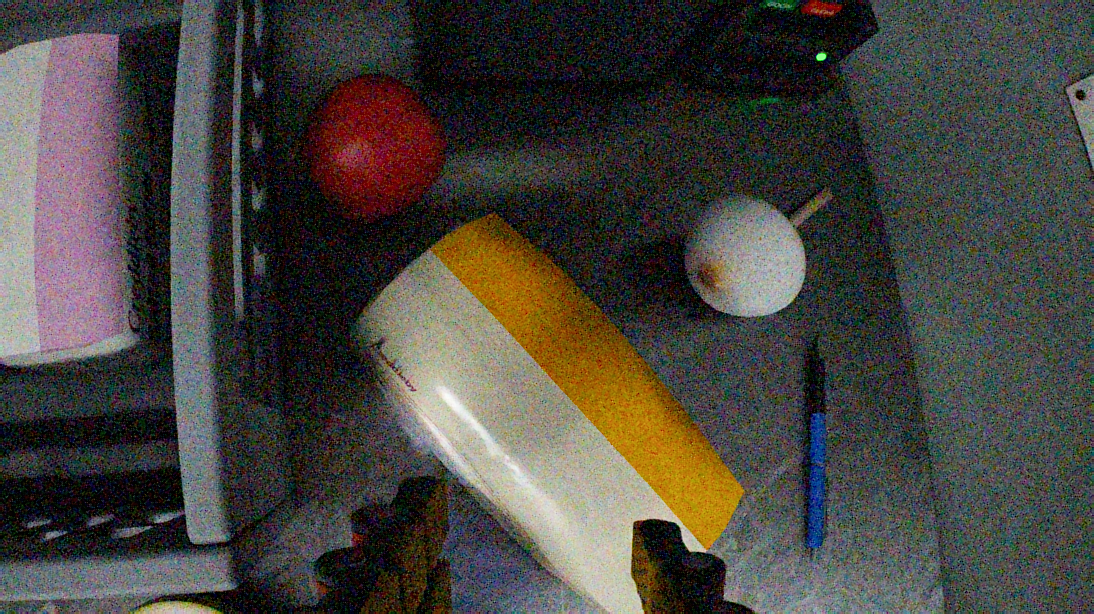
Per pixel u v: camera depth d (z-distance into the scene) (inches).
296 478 12.28
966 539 15.48
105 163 9.48
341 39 14.28
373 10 14.62
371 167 11.41
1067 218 12.18
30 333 8.70
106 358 9.69
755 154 16.47
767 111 16.88
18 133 9.08
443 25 12.31
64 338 8.86
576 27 12.93
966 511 15.52
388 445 12.85
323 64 14.05
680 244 15.36
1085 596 11.77
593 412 11.14
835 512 15.05
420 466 12.93
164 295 10.99
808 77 16.84
